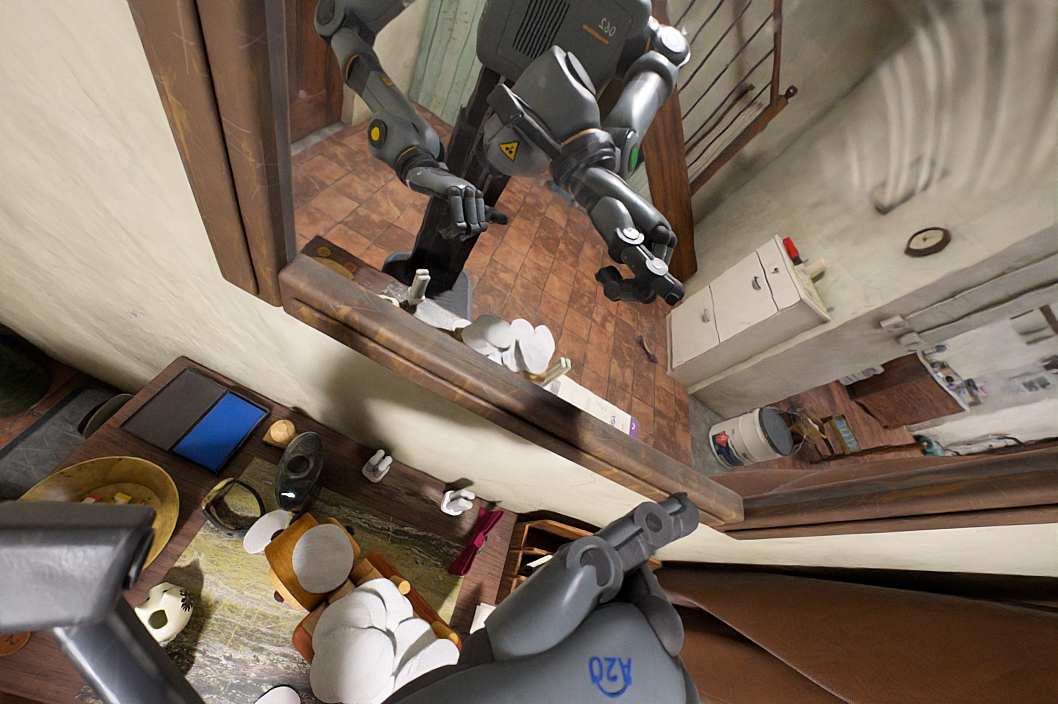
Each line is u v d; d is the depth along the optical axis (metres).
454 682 0.085
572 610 0.102
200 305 0.333
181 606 0.339
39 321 0.619
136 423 0.416
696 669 0.482
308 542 0.326
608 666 0.089
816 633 0.372
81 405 0.908
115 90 0.164
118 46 0.145
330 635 0.291
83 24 0.140
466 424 0.368
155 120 0.172
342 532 0.346
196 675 0.340
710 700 0.454
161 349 0.496
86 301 0.432
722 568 0.562
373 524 0.498
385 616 0.314
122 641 0.056
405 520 0.524
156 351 0.514
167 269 0.296
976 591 0.361
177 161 0.191
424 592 0.485
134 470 0.380
